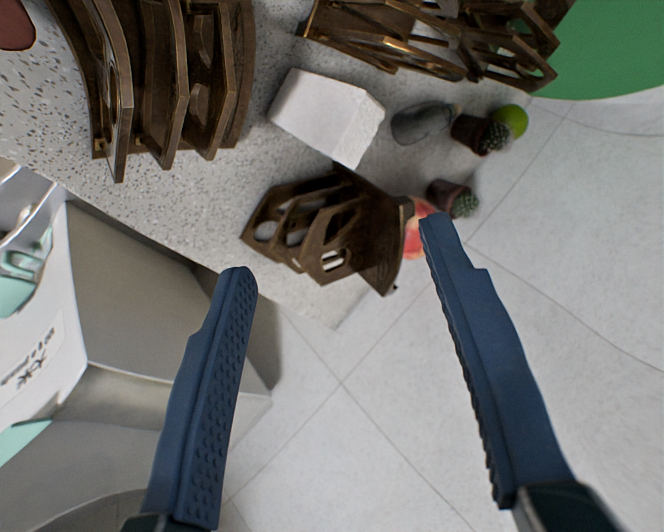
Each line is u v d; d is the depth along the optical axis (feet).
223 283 0.455
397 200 1.044
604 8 1.298
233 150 1.014
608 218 1.477
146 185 0.914
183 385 0.348
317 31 0.895
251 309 0.470
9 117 0.660
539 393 0.234
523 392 0.238
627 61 1.401
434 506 1.383
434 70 0.871
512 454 0.209
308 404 1.870
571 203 1.600
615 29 1.334
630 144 1.552
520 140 1.865
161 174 0.924
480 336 0.282
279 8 0.844
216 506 0.287
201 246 1.127
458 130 1.536
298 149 1.148
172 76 0.517
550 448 0.202
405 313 1.808
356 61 1.090
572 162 1.665
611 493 1.155
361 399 1.744
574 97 1.587
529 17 1.000
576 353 1.355
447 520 1.329
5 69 0.636
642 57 1.388
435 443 1.503
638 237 1.387
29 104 0.661
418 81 1.296
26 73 0.644
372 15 0.911
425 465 1.483
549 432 0.210
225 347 0.389
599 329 1.338
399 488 1.490
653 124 1.551
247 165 1.068
